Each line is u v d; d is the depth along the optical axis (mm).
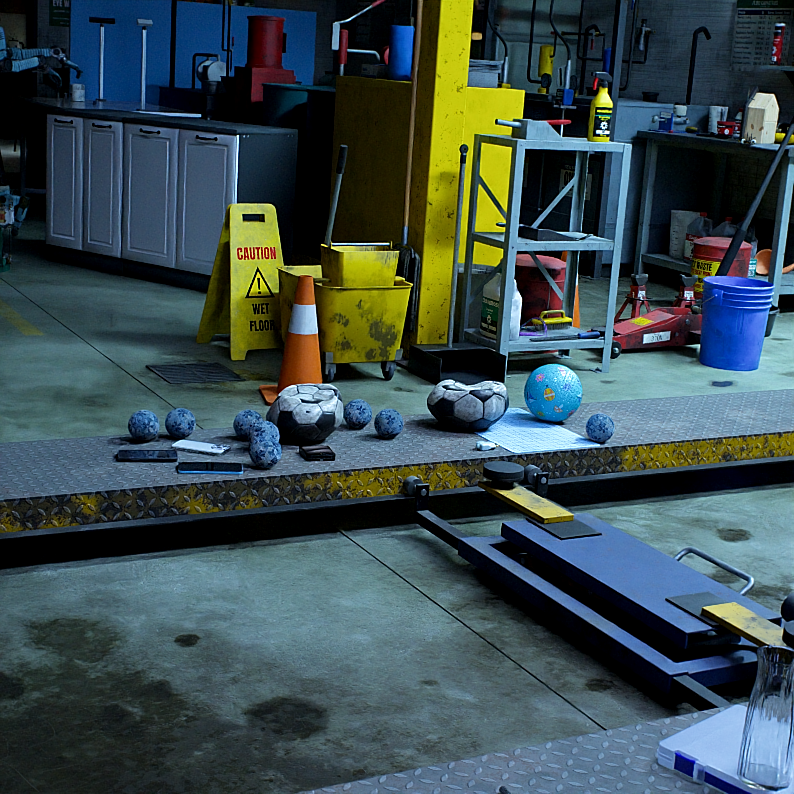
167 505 3460
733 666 2873
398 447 3916
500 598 3333
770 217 8392
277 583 3334
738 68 8557
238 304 5670
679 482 4381
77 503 3349
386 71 7002
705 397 4778
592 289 8113
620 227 5759
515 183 5473
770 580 3574
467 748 2595
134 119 7240
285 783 2428
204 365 5535
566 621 3105
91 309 6526
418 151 5649
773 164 6556
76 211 7610
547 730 2686
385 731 2639
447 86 5531
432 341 5778
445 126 5569
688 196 8786
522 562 3444
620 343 6278
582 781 2148
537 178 9139
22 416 4633
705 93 8846
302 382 5037
